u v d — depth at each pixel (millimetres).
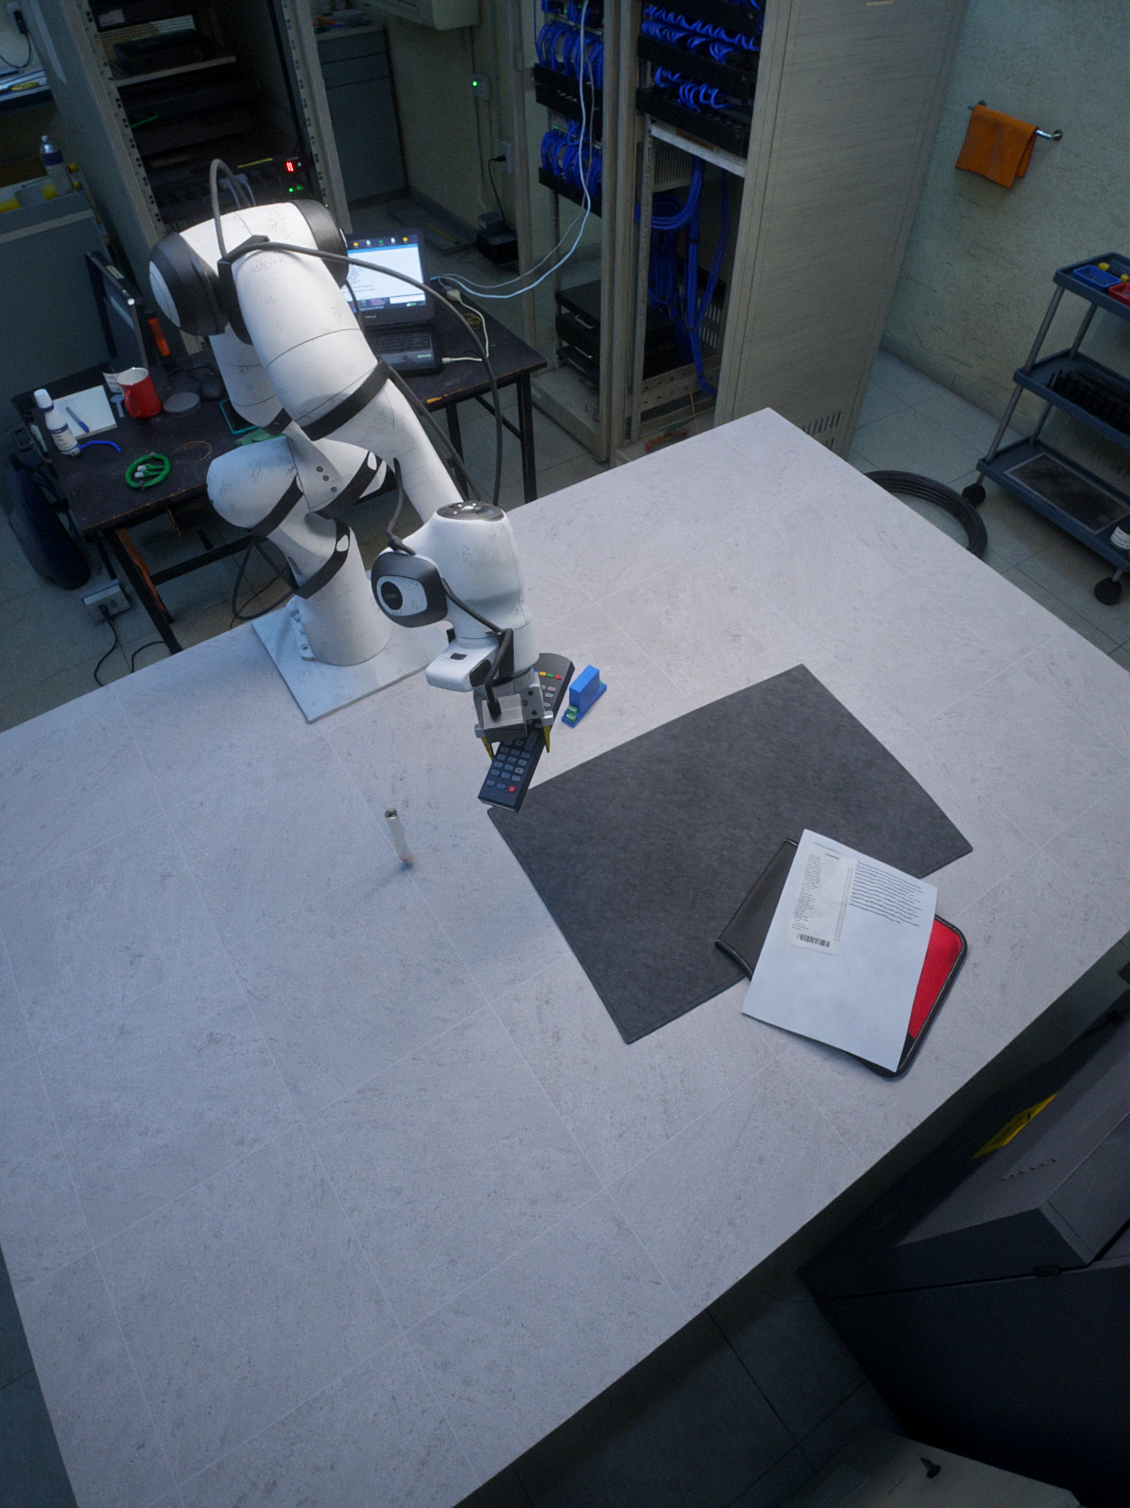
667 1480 1365
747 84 1725
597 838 1209
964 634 1465
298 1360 834
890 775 1279
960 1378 1023
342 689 1363
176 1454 780
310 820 1226
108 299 2379
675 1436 1404
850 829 1222
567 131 2472
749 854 1196
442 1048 1034
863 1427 1409
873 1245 1134
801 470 1741
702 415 3081
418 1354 841
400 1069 1018
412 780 1270
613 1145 969
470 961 1102
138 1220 909
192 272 791
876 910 1120
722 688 1383
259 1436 793
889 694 1380
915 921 1115
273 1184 937
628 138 2138
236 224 810
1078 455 2852
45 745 1302
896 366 3520
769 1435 1404
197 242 797
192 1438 789
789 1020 1047
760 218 1932
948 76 1928
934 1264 931
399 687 1378
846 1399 1436
